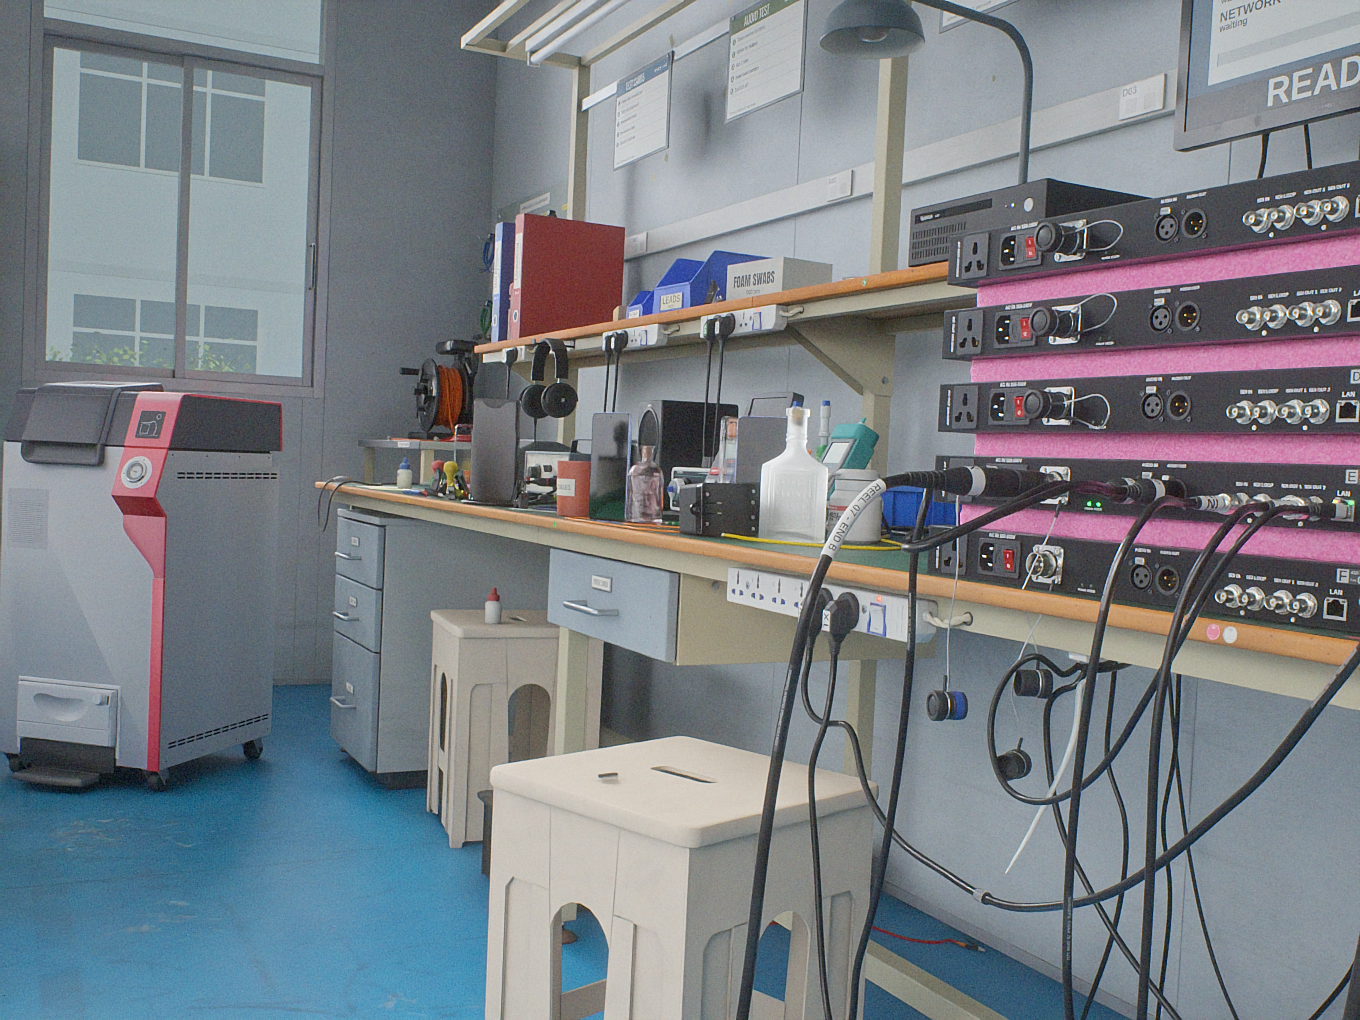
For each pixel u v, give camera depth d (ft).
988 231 3.839
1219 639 2.985
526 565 10.639
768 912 4.526
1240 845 6.004
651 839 4.339
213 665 10.368
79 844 8.566
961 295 6.064
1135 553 3.370
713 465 6.903
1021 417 3.720
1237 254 3.187
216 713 10.441
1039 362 3.766
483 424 7.908
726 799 4.574
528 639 8.955
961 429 3.948
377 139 14.722
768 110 9.844
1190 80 5.648
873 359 7.882
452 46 15.037
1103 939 6.725
